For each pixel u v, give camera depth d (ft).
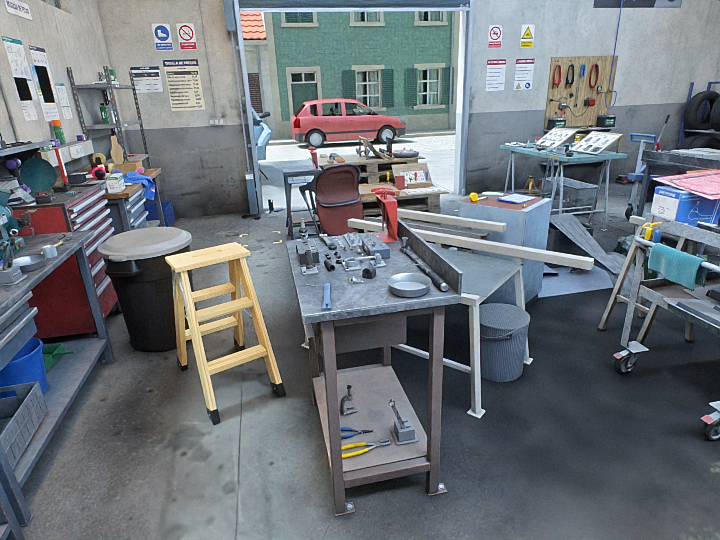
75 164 13.539
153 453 6.974
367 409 6.882
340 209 14.301
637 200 20.778
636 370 8.531
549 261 7.977
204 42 18.440
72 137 13.547
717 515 5.636
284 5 18.393
